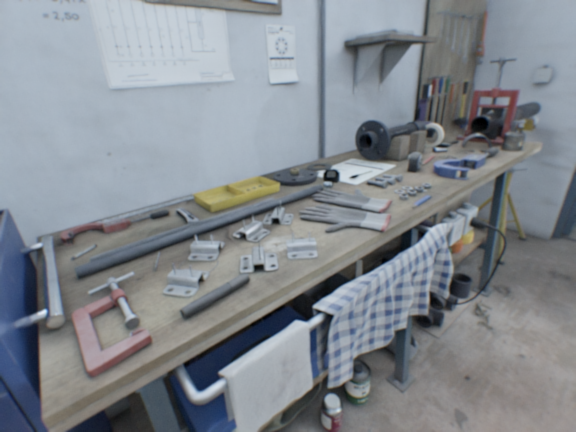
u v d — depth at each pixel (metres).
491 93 1.448
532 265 1.932
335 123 1.494
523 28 1.965
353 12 1.357
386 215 0.754
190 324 0.466
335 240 0.680
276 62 1.184
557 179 2.059
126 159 0.949
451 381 1.242
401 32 1.258
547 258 1.992
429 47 1.753
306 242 0.635
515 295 1.688
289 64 1.225
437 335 1.460
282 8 1.133
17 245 0.645
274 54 1.167
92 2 0.784
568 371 1.243
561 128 1.965
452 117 2.124
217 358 0.890
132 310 0.503
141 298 0.531
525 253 2.063
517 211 2.308
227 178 1.200
